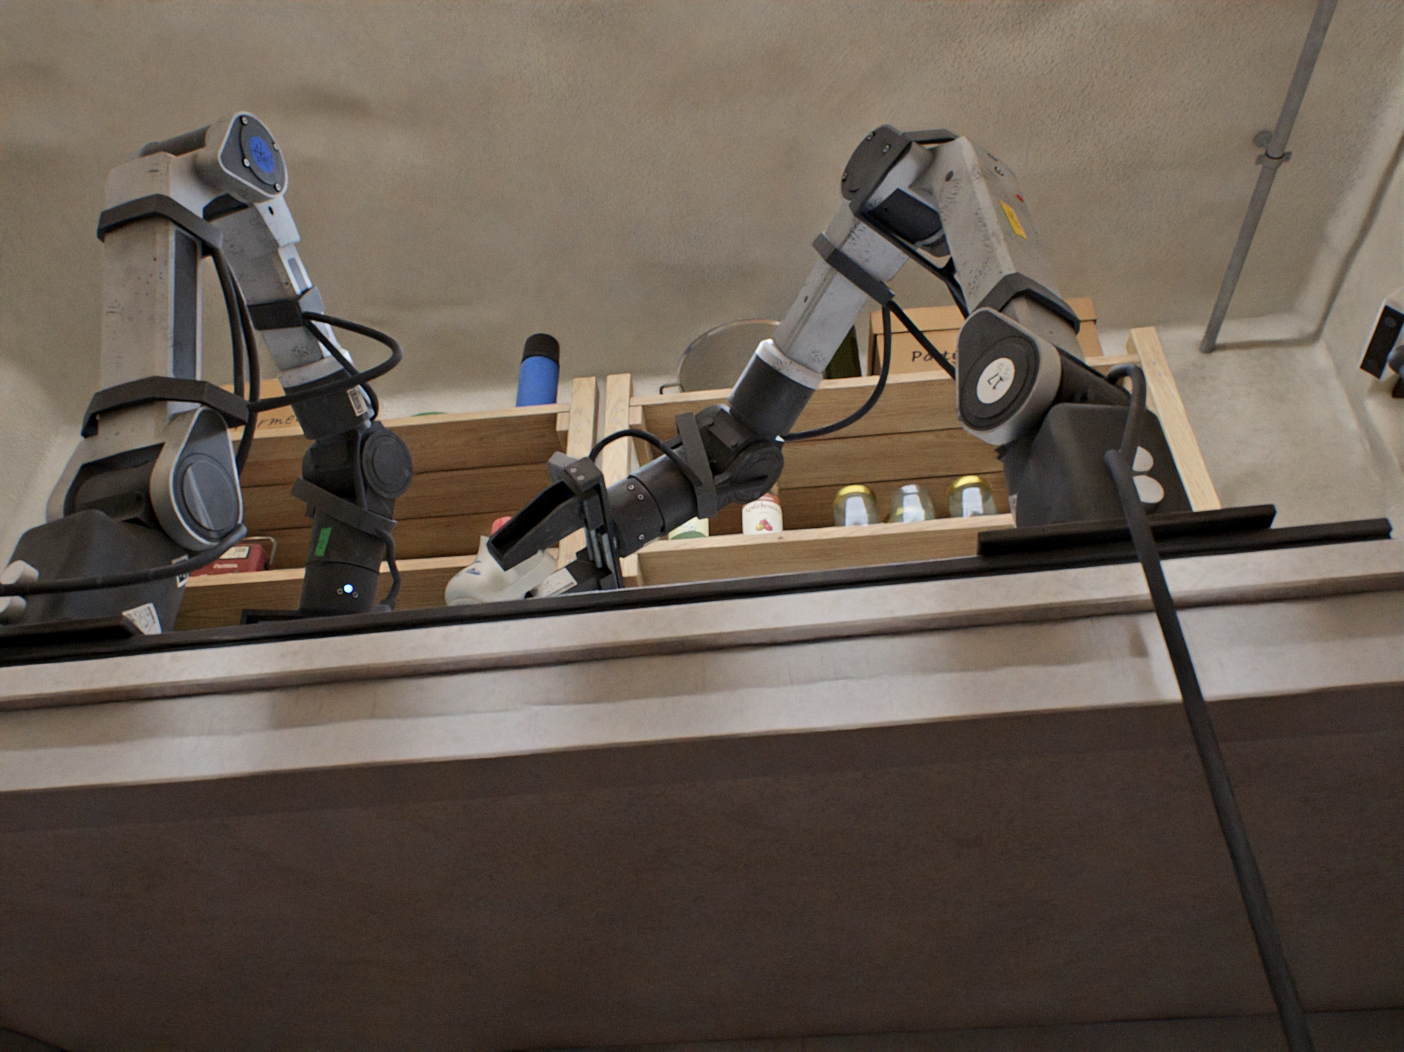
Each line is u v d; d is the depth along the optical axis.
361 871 0.721
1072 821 0.668
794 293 2.326
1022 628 0.478
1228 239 2.226
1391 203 2.032
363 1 1.811
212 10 1.820
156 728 0.515
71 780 0.505
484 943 0.853
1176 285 2.325
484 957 0.883
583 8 1.824
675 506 0.876
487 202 2.133
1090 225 2.194
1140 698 0.451
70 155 2.032
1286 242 2.234
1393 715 0.461
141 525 0.639
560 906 0.784
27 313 2.347
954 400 1.917
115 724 0.520
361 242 2.203
